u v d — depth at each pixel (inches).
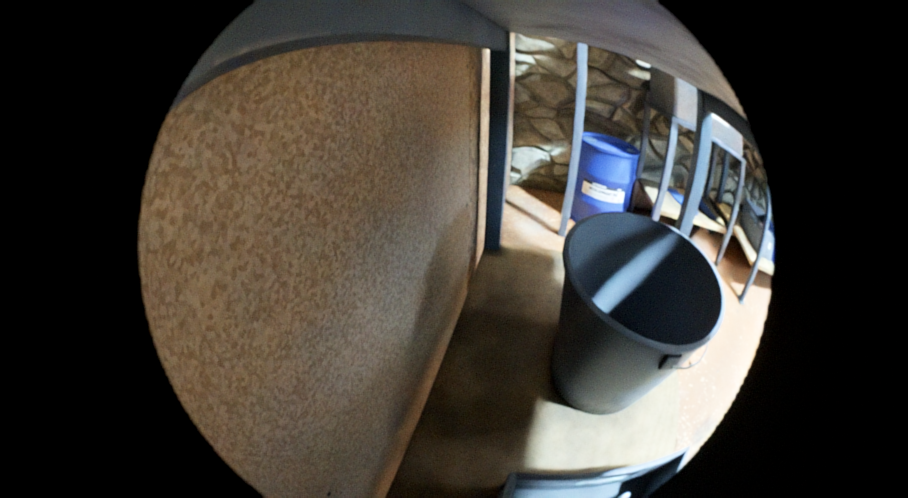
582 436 14.84
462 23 8.66
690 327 14.02
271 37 2.12
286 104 5.32
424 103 13.01
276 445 5.48
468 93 20.09
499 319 23.79
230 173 4.29
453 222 21.86
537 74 47.01
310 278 7.55
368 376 11.67
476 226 31.20
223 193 4.22
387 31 4.61
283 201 6.10
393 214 12.20
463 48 16.89
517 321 23.56
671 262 16.97
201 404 3.02
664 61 11.23
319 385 8.13
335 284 8.82
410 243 14.52
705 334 10.89
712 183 44.59
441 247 19.85
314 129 6.58
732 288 33.45
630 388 12.30
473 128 23.31
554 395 17.88
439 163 16.72
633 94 42.65
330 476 8.08
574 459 13.46
